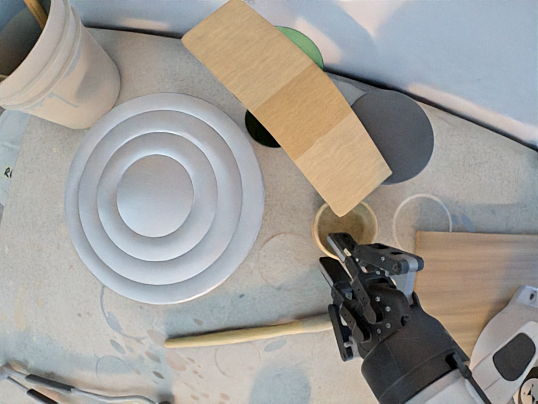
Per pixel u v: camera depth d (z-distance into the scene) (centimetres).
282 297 34.6
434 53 27.1
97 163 25.9
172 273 25.3
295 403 33.8
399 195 35.2
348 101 35.9
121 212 25.6
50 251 35.0
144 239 25.5
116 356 34.2
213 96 36.0
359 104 27.6
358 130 24.5
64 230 35.2
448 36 23.9
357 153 25.2
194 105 26.2
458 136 35.7
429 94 35.1
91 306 34.6
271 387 33.9
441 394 16.2
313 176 25.0
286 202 35.2
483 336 32.5
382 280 27.2
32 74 21.6
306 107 22.8
